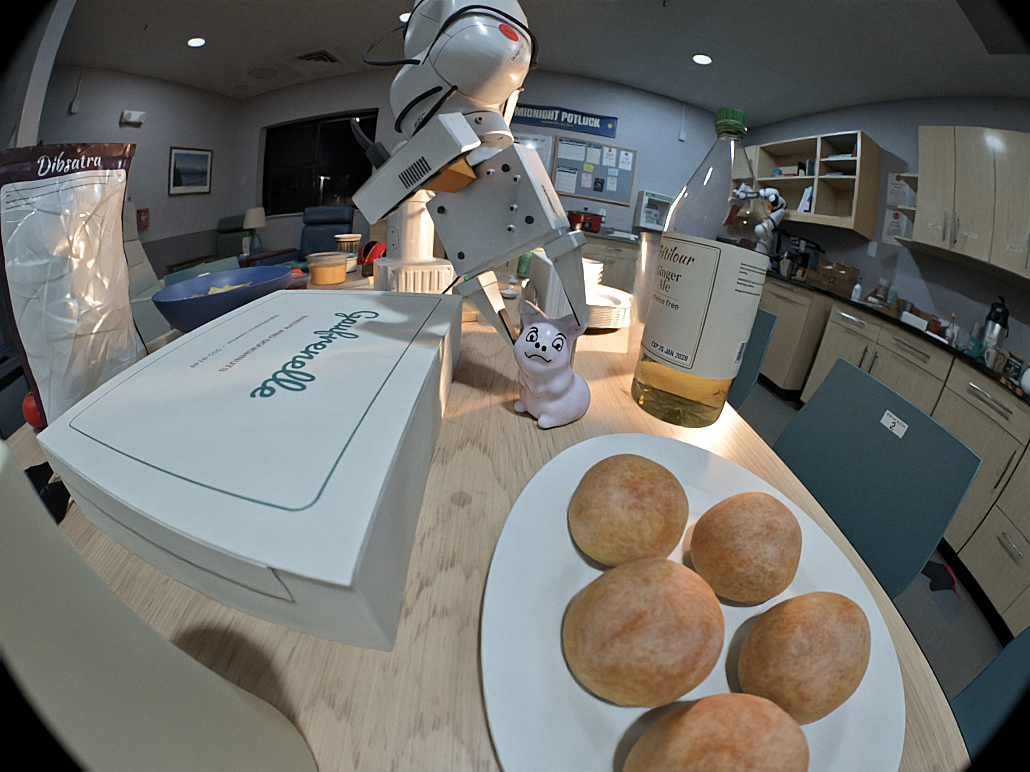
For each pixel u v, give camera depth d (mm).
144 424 104
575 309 246
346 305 326
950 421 719
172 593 85
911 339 1010
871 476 314
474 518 191
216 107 2078
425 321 295
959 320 870
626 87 2754
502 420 295
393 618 114
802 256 2204
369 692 86
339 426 142
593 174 3180
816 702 51
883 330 1215
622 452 240
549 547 162
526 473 235
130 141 1151
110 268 170
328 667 91
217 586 87
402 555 140
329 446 129
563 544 166
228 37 1121
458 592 143
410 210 470
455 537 176
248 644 84
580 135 3007
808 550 147
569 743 69
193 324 312
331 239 2864
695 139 2982
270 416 139
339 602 84
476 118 192
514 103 398
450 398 320
